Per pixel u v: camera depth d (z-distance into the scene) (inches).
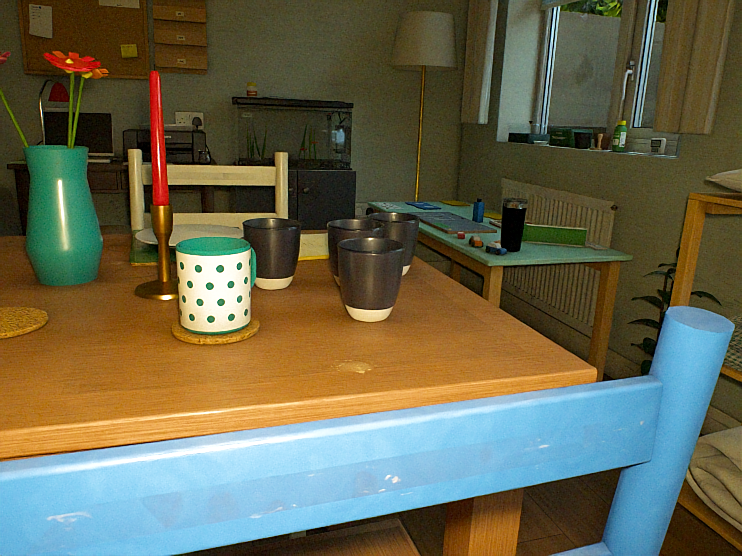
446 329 28.17
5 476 8.37
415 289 34.62
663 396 12.36
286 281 33.43
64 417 18.78
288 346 25.35
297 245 33.07
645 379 12.40
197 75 122.84
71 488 8.70
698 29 69.68
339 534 31.18
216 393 20.84
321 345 25.61
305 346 25.42
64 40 113.65
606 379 94.39
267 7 123.42
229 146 128.47
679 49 72.70
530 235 88.16
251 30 123.67
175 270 36.70
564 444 11.81
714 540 57.79
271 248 32.05
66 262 32.14
